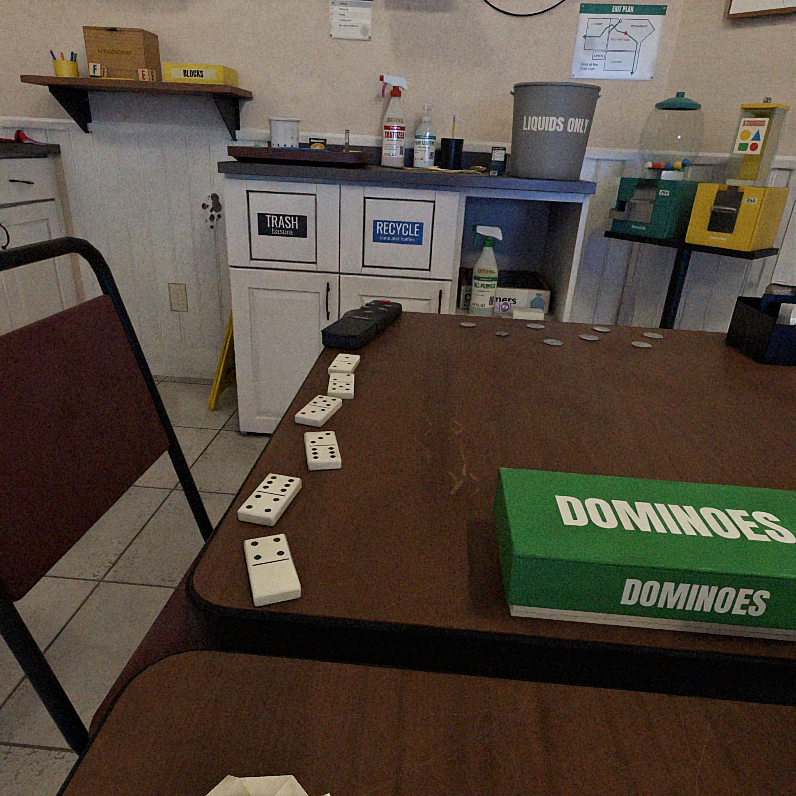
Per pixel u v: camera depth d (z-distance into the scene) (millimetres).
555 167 1633
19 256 588
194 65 1894
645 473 440
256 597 291
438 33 1967
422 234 1732
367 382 582
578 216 1720
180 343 2476
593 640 286
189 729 232
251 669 260
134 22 2019
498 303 1934
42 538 562
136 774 215
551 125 1585
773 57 1740
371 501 388
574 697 255
